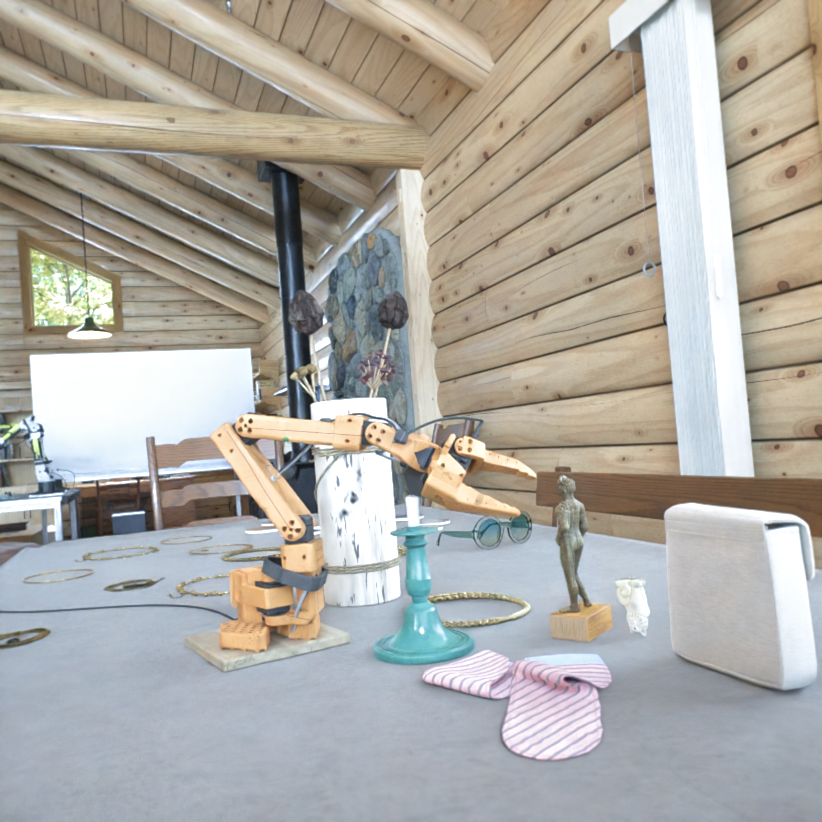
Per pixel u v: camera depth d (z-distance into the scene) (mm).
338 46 3693
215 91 4539
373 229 4894
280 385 8295
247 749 542
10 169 7214
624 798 429
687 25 1891
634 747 495
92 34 4293
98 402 5892
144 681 729
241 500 8059
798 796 416
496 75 3131
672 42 1936
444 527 1785
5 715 660
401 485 4465
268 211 5517
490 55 3187
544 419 2941
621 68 2351
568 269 2711
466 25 3193
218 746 552
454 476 756
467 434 3343
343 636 804
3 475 8371
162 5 3615
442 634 748
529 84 2891
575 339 2717
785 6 1767
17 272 8670
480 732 540
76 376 5849
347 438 769
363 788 467
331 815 436
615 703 576
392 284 4335
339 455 994
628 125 2338
